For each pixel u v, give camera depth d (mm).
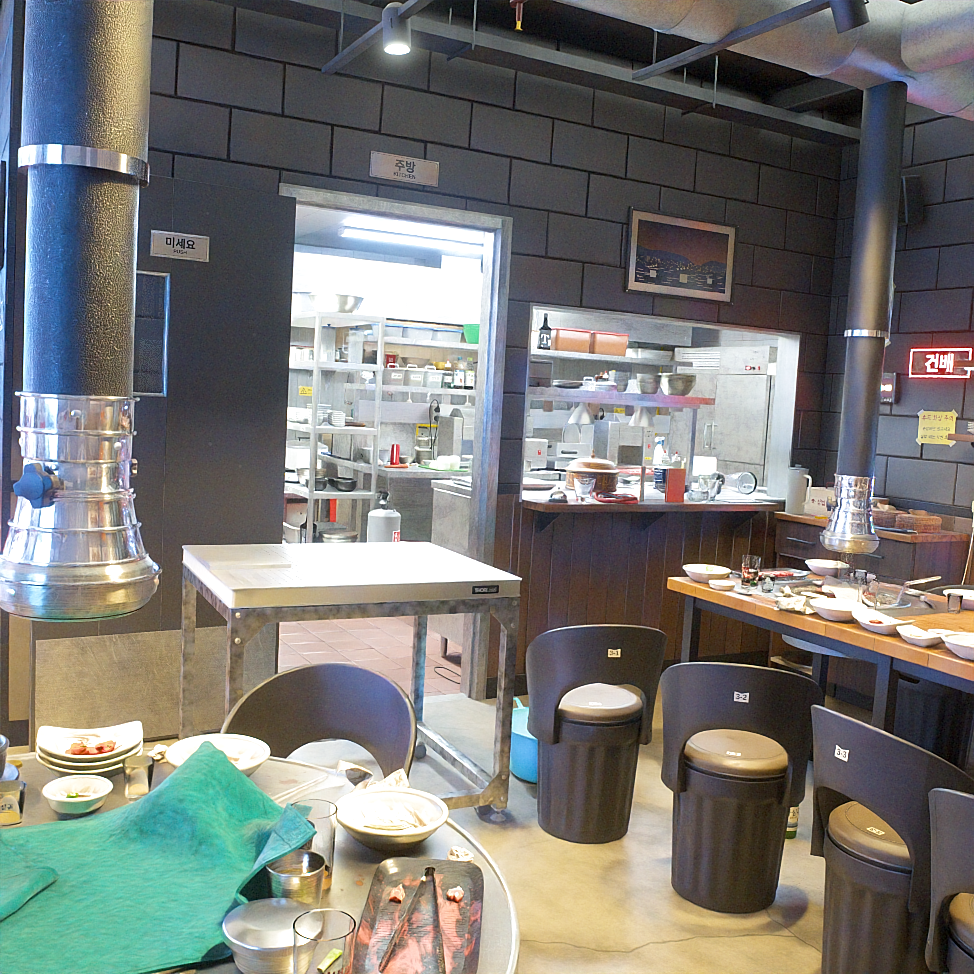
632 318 4815
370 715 2356
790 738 2632
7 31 3702
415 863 1361
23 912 1187
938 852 1873
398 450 6777
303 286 8138
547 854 3023
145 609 3699
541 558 4615
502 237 4351
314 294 6333
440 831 1508
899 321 4928
